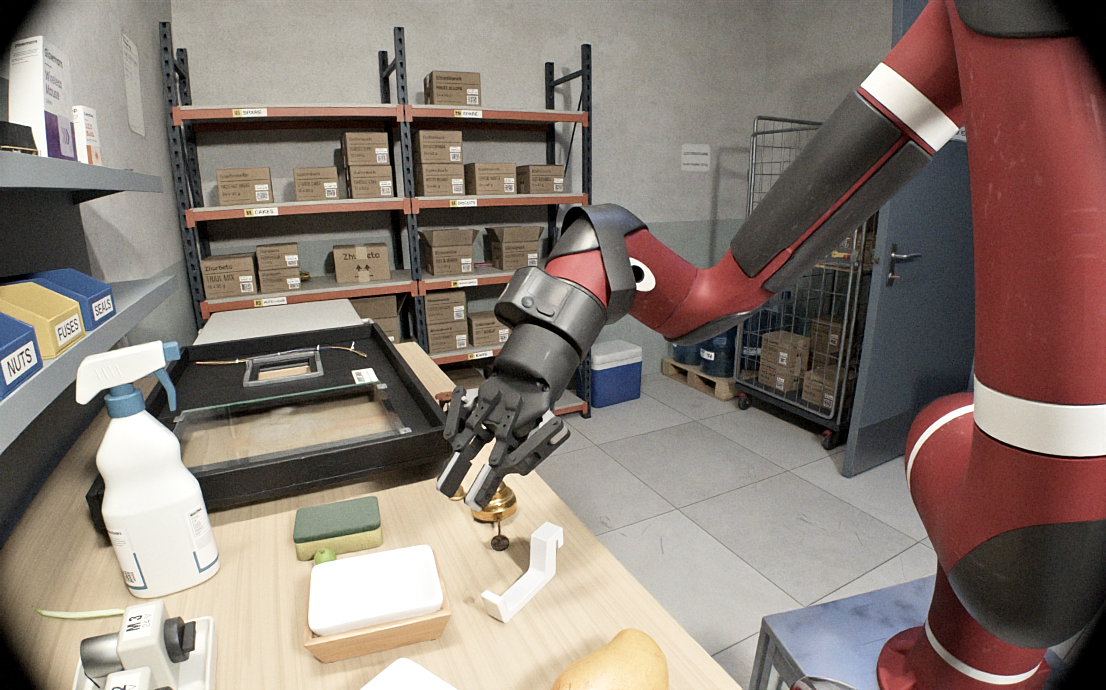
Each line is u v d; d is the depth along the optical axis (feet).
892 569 5.816
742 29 11.360
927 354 7.952
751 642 4.969
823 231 1.544
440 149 7.949
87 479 2.388
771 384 10.048
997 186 0.860
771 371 10.007
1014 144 0.811
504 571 1.827
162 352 1.573
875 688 1.872
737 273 1.742
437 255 8.438
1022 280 0.851
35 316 1.607
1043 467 0.875
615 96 10.467
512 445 1.575
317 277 8.718
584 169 8.934
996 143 0.842
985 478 1.006
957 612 1.637
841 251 7.841
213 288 7.089
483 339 9.019
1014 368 0.895
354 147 7.422
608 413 10.428
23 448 2.269
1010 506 0.946
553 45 9.675
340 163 8.653
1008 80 0.792
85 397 1.463
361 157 7.497
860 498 7.290
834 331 10.119
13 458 2.153
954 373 8.528
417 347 4.555
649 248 1.825
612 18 10.024
